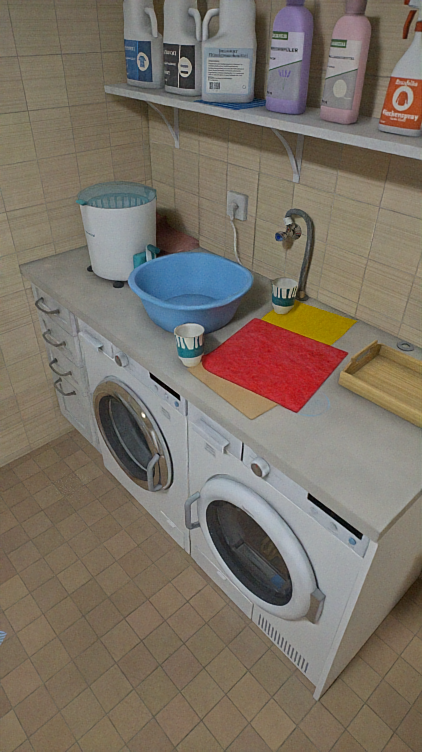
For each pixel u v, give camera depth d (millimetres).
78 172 1804
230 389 1233
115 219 1539
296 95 1216
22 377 2051
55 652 1572
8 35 1456
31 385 2101
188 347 1259
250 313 1544
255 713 1444
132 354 1388
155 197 1621
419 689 1500
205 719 1430
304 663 1480
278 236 1527
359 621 1288
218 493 1344
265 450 1080
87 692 1482
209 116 1652
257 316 1530
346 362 1338
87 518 1982
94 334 1651
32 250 1821
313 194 1467
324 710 1452
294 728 1416
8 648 1580
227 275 1566
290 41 1160
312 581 1216
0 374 1972
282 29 1163
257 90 1466
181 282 1622
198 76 1442
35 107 1599
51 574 1786
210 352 1360
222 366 1306
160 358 1342
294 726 1419
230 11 1249
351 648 1436
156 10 1638
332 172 1389
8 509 2012
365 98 1235
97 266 1677
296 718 1435
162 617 1667
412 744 1388
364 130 1101
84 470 2185
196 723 1422
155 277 1563
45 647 1584
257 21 1374
